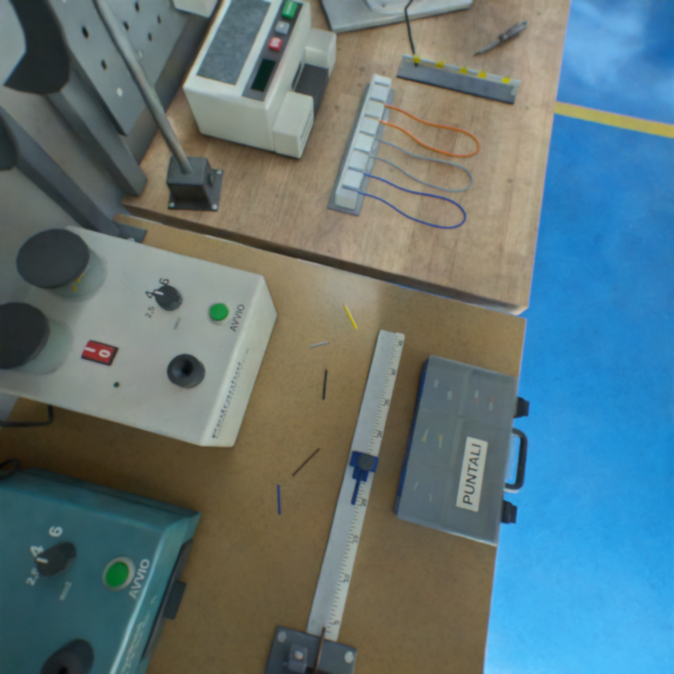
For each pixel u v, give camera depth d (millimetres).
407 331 617
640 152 1892
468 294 649
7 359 382
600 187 1823
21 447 542
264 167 697
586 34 2109
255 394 577
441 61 745
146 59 583
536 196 704
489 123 750
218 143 708
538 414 1495
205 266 471
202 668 477
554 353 1571
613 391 1535
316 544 522
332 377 590
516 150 733
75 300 451
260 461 550
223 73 623
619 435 1485
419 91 766
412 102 757
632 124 1941
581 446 1467
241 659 481
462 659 492
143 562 398
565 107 1957
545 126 753
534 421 1487
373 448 556
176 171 627
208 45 642
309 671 466
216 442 455
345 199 654
